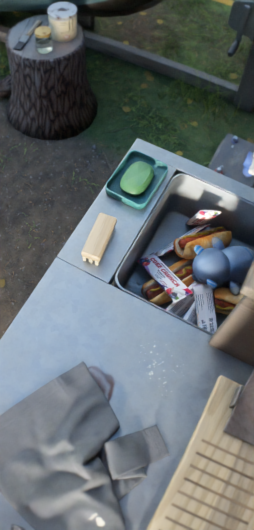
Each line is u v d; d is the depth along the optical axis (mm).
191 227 1090
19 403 753
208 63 2423
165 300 966
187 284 978
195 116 2224
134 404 751
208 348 796
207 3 2717
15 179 2054
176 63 2311
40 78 1894
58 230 1921
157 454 707
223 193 965
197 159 2088
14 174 2069
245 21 1825
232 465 679
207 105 2229
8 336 814
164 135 2163
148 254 1057
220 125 2195
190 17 2641
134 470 686
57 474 694
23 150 2135
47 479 690
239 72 2381
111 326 821
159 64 2331
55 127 2114
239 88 2150
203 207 1041
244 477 668
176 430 728
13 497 676
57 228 1926
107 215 897
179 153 2109
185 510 647
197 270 910
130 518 660
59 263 884
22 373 781
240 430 696
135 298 846
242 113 2235
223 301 949
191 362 784
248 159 632
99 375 777
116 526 646
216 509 646
